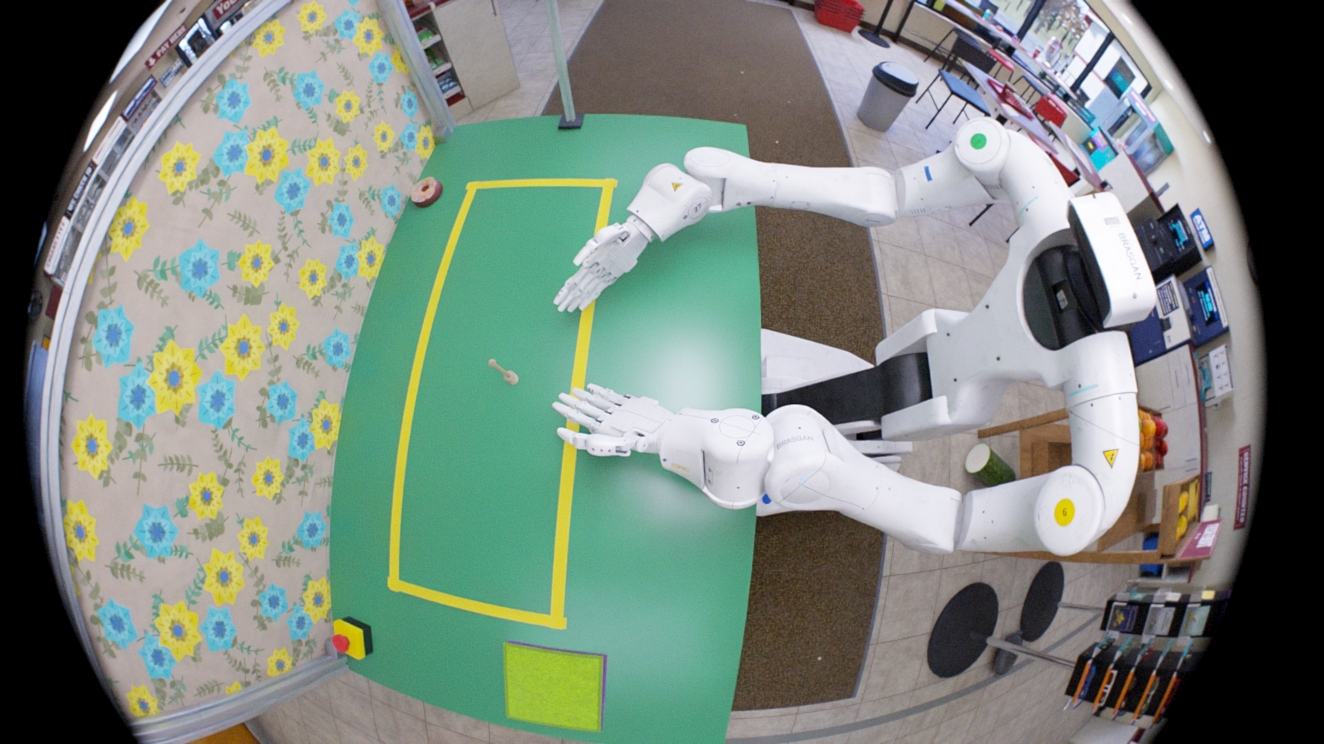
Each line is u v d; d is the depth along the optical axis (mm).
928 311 532
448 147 849
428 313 725
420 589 593
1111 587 1090
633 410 498
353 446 656
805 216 1668
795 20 2319
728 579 610
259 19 143
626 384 691
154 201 145
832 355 1099
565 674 559
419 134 765
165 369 230
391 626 569
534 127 857
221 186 269
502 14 2340
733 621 590
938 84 2215
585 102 1871
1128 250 126
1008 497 320
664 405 682
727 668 567
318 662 462
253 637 323
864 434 1047
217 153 233
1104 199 140
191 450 281
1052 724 823
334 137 486
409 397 682
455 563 609
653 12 2249
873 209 536
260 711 236
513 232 770
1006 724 951
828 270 1596
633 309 725
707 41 2100
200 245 263
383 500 632
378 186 676
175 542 216
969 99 1521
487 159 830
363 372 694
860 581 1276
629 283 738
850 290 1574
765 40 2146
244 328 391
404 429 667
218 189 265
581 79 1941
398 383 689
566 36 2136
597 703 544
